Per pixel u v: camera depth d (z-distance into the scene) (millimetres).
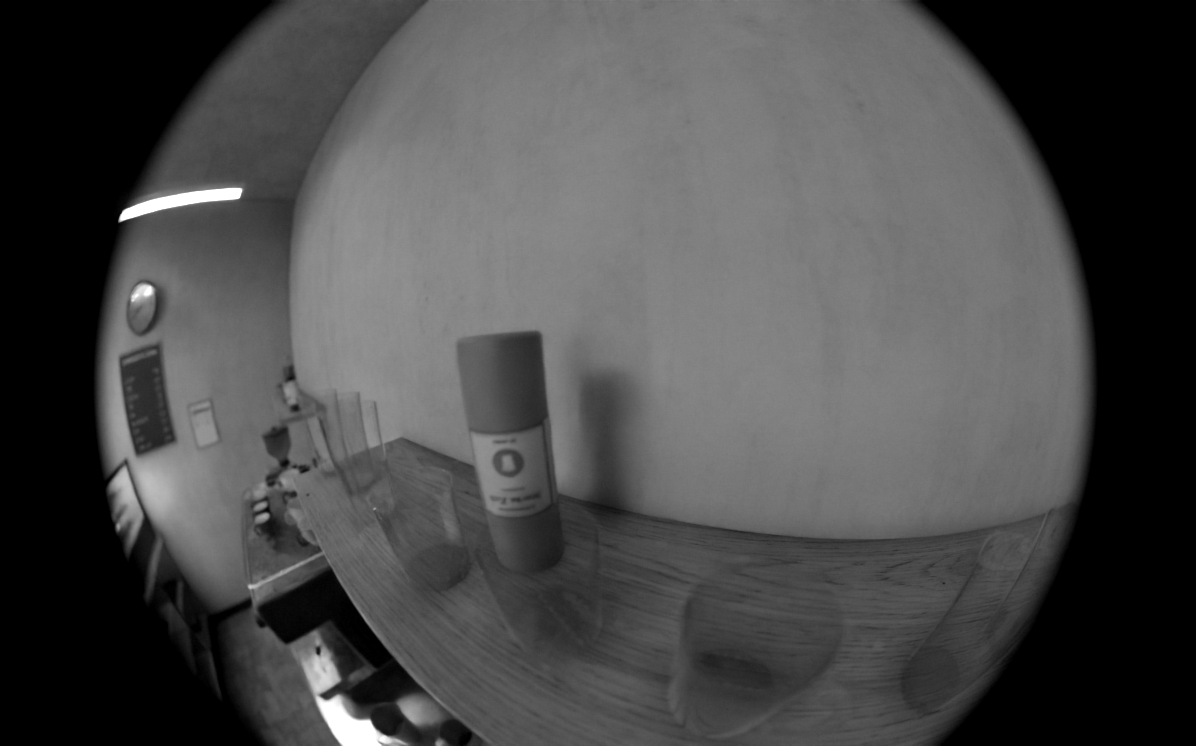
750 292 215
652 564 226
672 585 199
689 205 220
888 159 120
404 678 477
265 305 1264
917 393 154
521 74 256
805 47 110
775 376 218
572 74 229
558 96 245
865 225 153
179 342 573
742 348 227
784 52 125
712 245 220
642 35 179
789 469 224
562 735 83
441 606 172
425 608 167
